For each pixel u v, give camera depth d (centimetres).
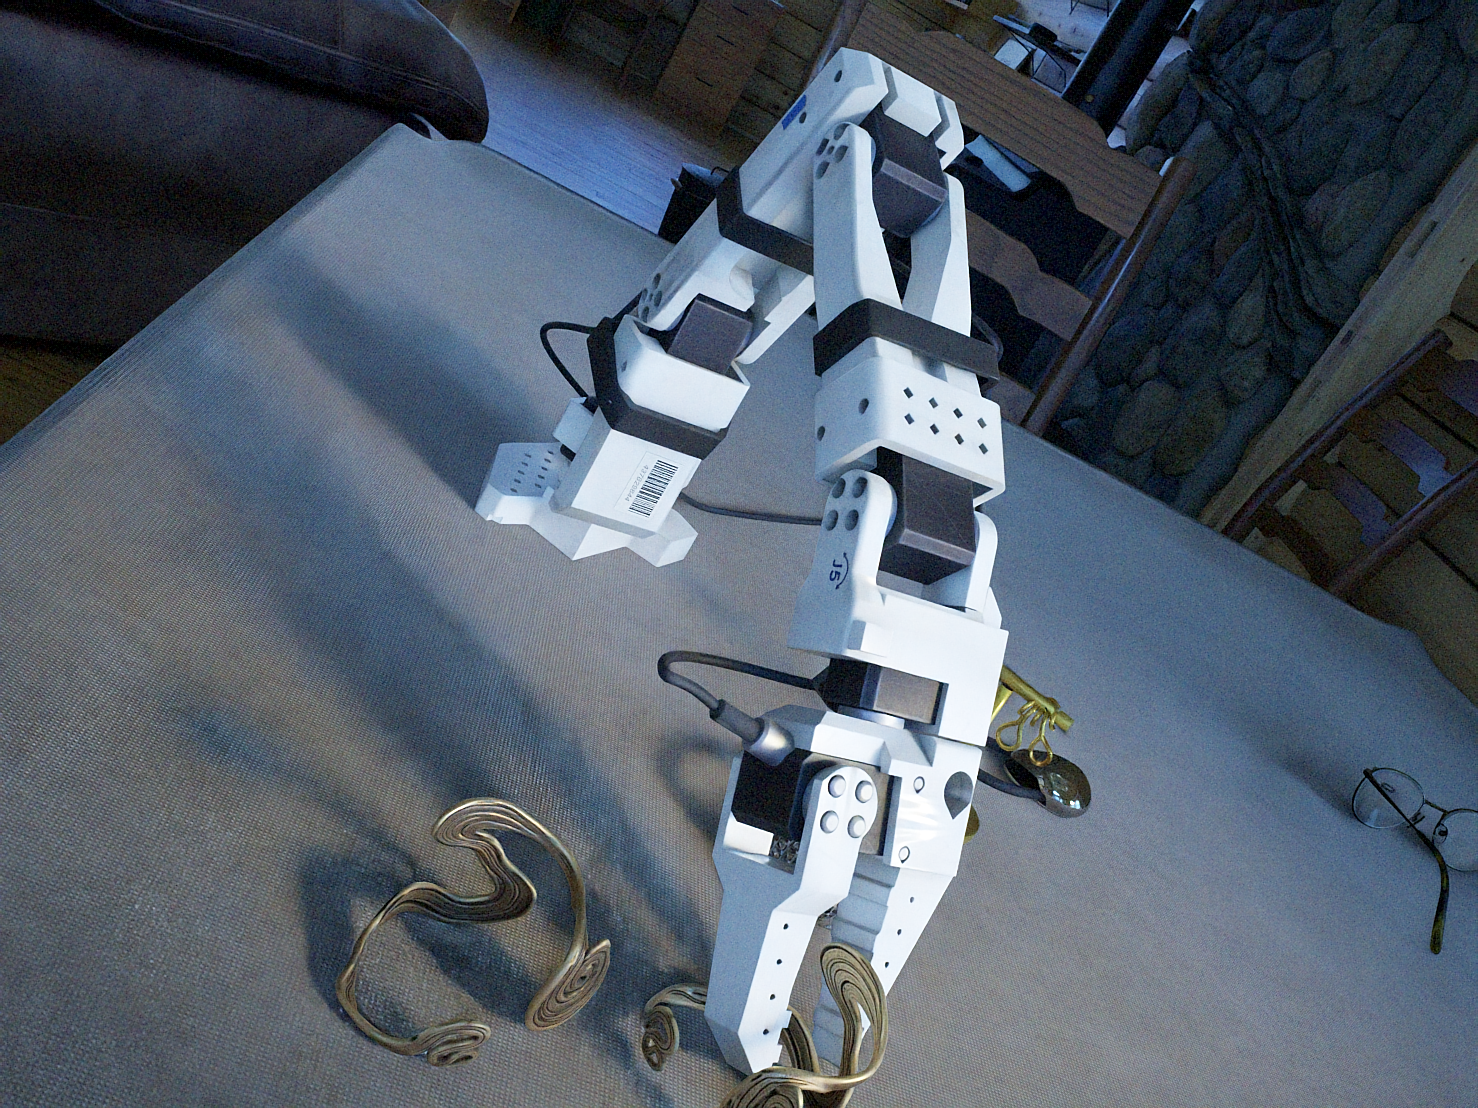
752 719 38.4
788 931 38.2
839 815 37.8
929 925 51.4
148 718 39.6
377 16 197.9
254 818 38.5
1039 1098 45.8
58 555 43.1
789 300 54.5
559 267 99.8
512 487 61.2
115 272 199.6
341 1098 32.3
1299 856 76.0
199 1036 31.7
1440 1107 59.5
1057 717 55.4
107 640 41.5
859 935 40.8
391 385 67.7
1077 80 354.6
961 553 41.0
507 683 50.7
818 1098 39.4
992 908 54.7
